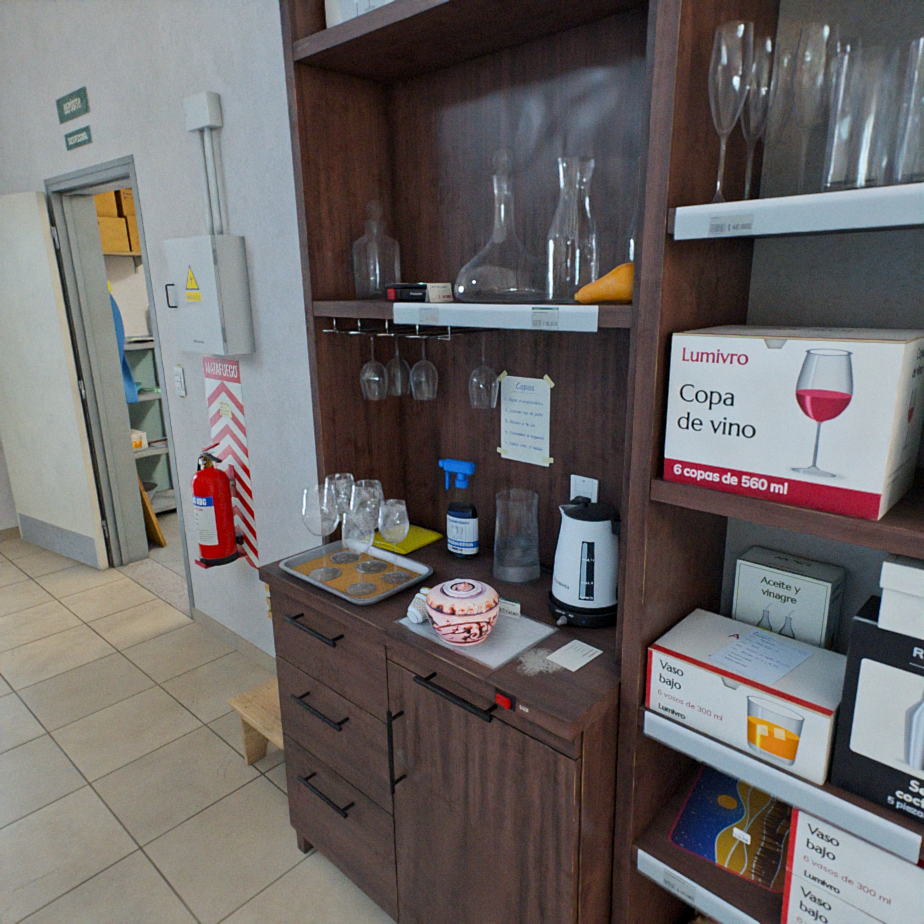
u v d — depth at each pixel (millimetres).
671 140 972
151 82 2594
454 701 1287
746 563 1275
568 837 1215
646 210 1016
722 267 1166
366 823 1686
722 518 1362
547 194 1505
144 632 3278
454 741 1383
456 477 1883
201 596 3267
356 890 1882
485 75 1554
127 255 4577
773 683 1080
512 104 1521
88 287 3678
